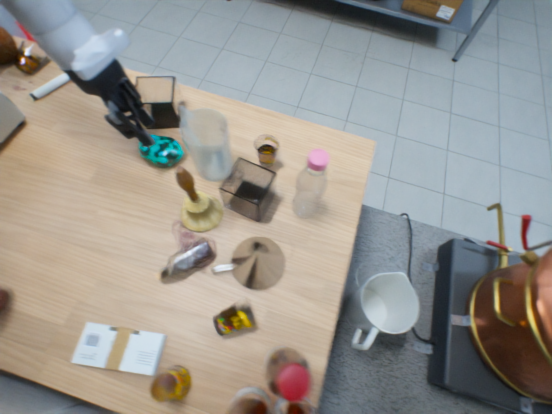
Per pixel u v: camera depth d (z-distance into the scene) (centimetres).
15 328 46.2
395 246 84.8
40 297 48.3
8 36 66.1
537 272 50.5
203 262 52.7
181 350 46.6
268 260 49.1
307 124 68.1
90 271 50.6
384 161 174.1
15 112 59.2
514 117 197.6
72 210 55.1
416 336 73.7
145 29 207.8
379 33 225.4
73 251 51.9
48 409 41.2
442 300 73.0
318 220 57.9
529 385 55.4
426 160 176.7
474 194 168.9
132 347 44.8
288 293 51.5
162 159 58.1
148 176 59.3
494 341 58.8
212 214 54.3
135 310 48.5
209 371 45.6
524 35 238.3
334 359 71.1
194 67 195.4
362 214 88.4
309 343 48.4
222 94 187.1
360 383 69.4
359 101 193.3
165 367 45.4
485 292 64.0
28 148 60.0
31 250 51.4
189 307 49.3
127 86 49.8
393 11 200.7
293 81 196.7
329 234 56.8
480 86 208.3
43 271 50.1
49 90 65.7
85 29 39.4
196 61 197.9
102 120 64.3
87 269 50.7
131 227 54.5
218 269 52.4
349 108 190.1
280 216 57.7
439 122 190.6
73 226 53.8
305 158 64.0
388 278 67.9
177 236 54.4
